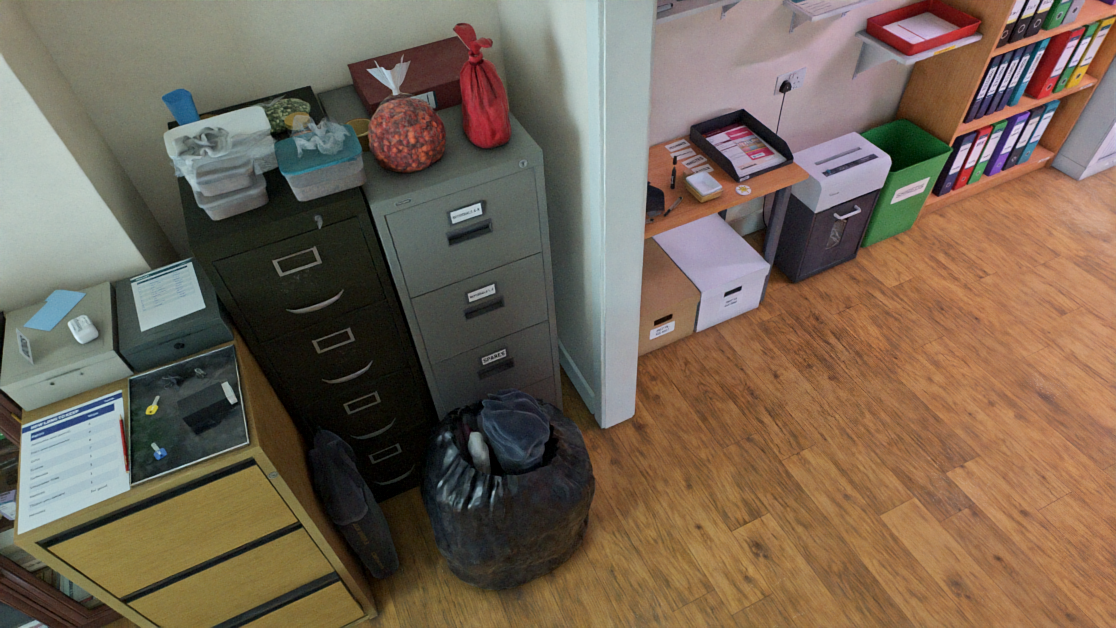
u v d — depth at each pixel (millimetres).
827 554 2371
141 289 1750
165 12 1776
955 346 2933
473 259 1956
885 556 2356
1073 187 3569
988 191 3587
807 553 2376
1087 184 3579
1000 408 2720
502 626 2269
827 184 2814
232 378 1646
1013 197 3545
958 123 3052
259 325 1800
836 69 2980
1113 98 3317
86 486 1477
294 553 1860
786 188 2669
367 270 1832
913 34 2816
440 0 2052
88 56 1769
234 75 1945
